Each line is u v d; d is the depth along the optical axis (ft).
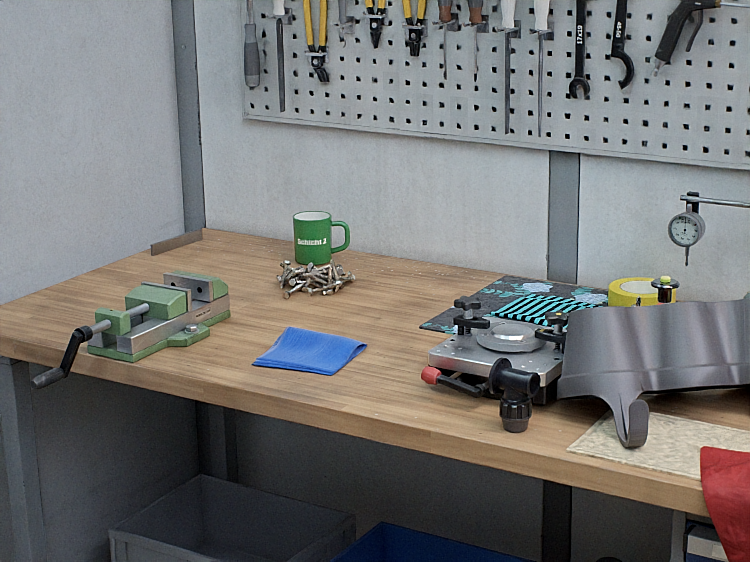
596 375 6.821
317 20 9.524
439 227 9.518
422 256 9.648
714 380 6.863
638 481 6.402
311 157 9.909
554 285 9.023
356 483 10.463
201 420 11.100
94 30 9.562
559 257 9.108
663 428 6.851
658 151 8.519
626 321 6.964
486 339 7.302
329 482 10.595
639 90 8.481
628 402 6.780
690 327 6.947
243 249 9.981
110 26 9.690
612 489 6.483
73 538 10.095
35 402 9.573
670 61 8.393
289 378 7.603
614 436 6.772
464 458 6.863
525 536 9.810
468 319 7.485
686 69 8.298
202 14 10.073
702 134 8.350
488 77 8.976
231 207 10.394
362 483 10.434
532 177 9.061
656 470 6.423
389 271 9.419
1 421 8.812
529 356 7.225
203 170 10.439
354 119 9.577
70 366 7.776
